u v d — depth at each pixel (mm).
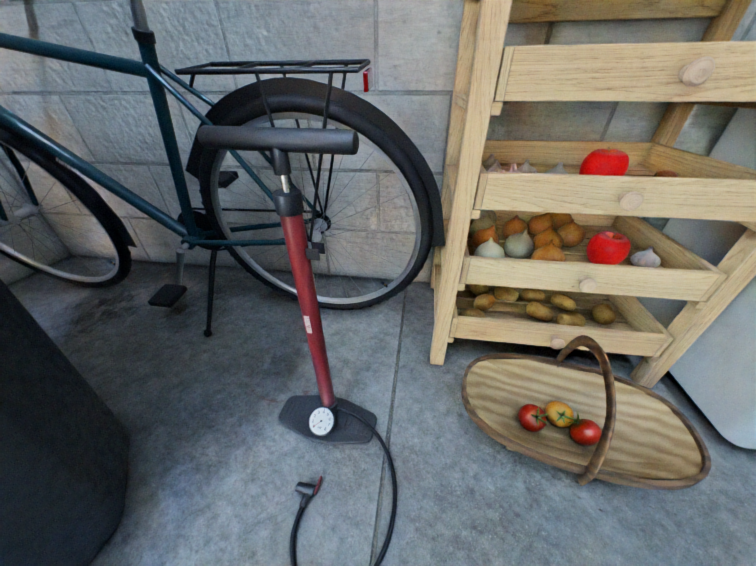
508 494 600
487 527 556
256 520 566
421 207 743
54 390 480
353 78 846
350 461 653
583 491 604
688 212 532
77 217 1297
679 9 660
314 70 531
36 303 1130
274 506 585
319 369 621
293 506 585
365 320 1039
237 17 802
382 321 1034
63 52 614
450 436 699
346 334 982
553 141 827
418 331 993
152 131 1021
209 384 822
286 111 634
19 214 971
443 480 622
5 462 374
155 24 838
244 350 926
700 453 557
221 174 935
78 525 476
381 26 769
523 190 551
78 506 472
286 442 689
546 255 680
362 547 533
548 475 628
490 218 835
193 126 991
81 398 545
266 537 545
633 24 701
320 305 1075
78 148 1100
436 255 1101
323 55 824
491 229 763
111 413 637
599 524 559
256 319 1047
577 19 692
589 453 628
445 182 939
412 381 827
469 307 894
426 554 525
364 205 1070
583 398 712
